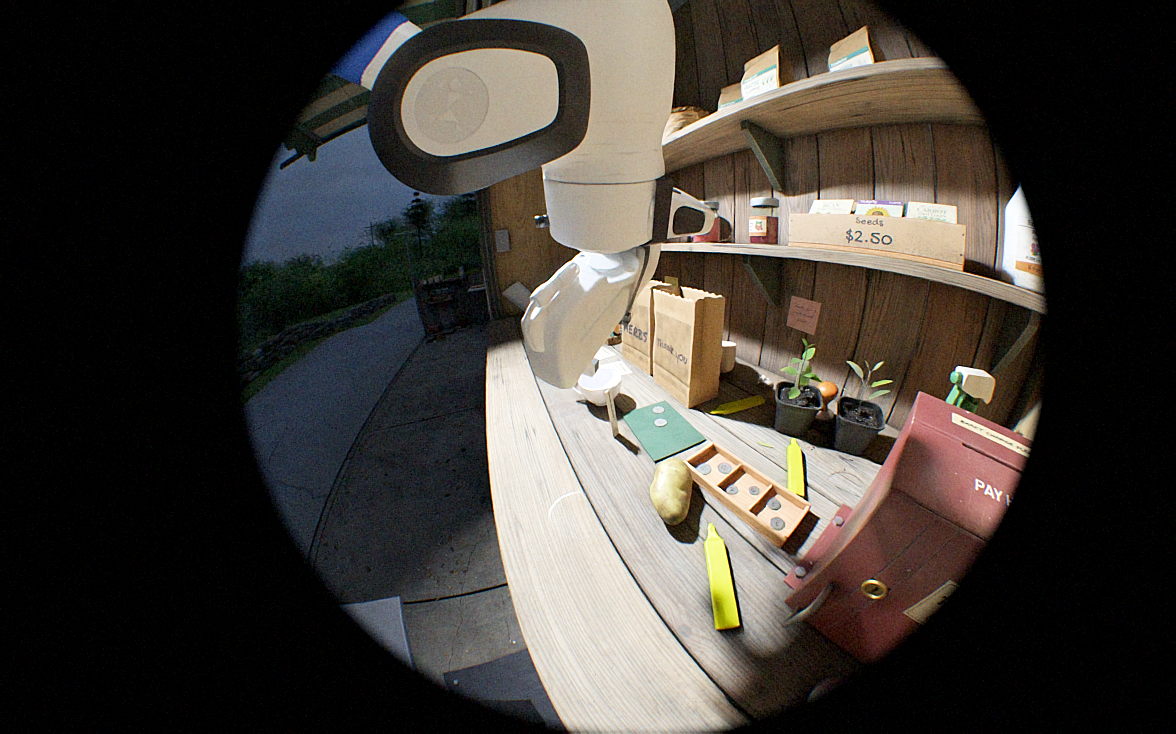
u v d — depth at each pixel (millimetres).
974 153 143
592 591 200
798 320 569
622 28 74
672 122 558
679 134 516
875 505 105
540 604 178
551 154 107
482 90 66
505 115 78
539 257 1345
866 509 130
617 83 94
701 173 726
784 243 557
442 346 3289
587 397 528
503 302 1308
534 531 269
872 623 74
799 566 197
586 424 495
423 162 75
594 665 120
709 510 302
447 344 3366
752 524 264
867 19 159
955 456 89
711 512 298
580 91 87
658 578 216
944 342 281
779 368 642
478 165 89
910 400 348
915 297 323
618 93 98
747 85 362
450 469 1248
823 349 522
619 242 165
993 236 163
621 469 384
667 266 992
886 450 331
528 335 153
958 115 125
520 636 490
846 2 162
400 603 148
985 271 192
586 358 211
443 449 1400
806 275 527
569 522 288
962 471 77
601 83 93
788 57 357
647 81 98
